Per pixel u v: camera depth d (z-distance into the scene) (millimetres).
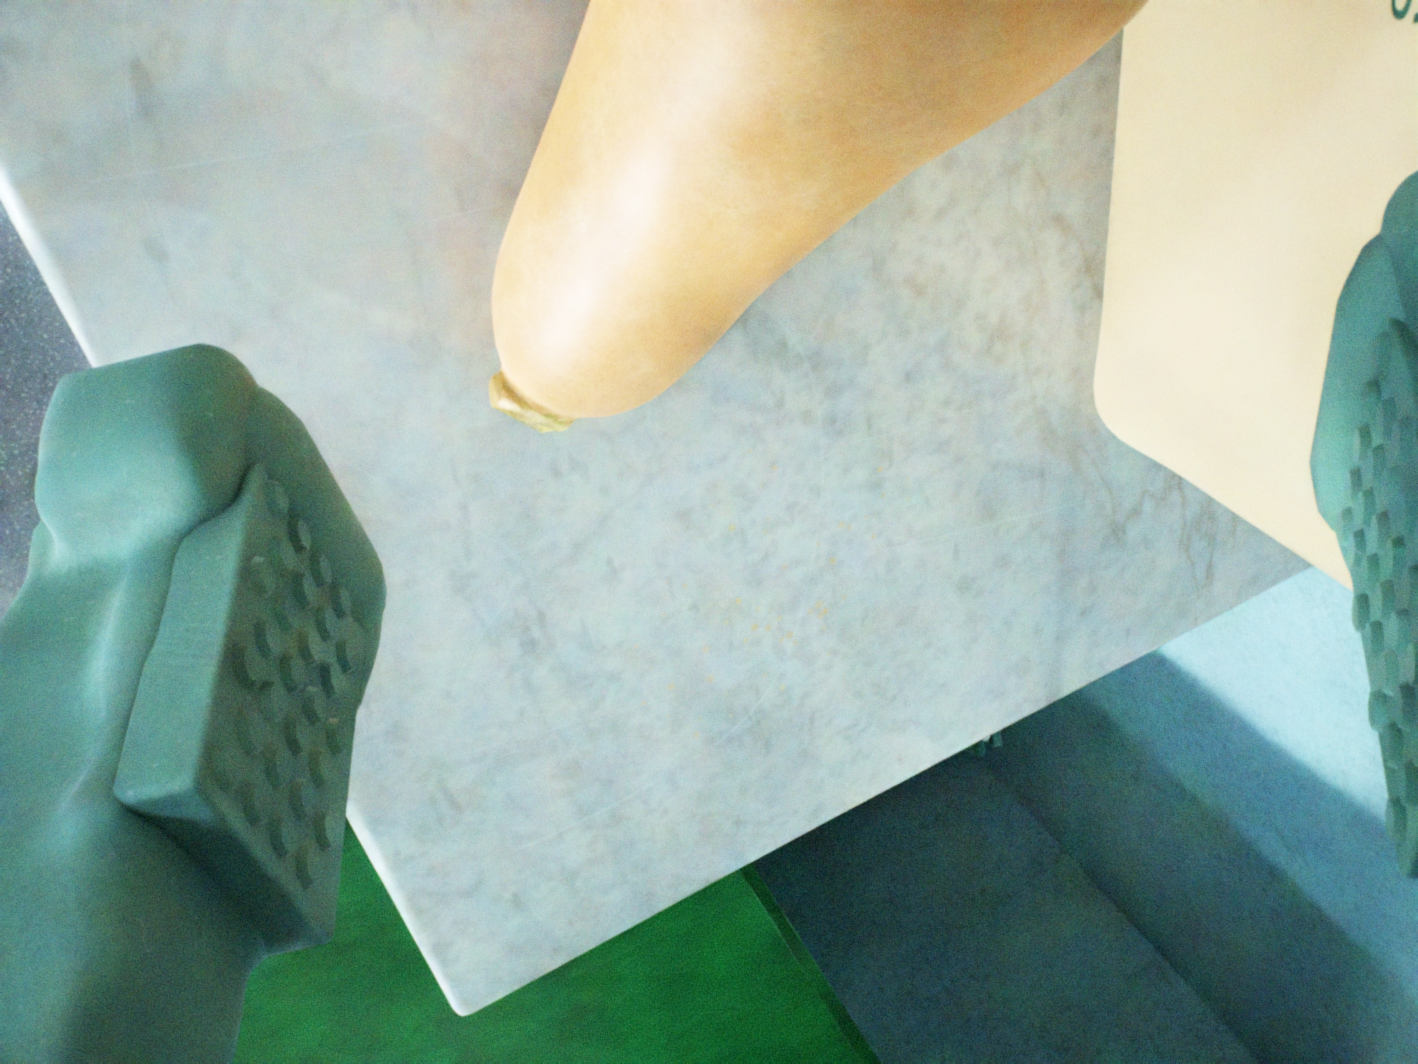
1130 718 1127
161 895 79
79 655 90
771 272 165
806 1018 821
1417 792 76
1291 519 220
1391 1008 939
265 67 163
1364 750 852
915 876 1388
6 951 74
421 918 253
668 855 276
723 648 252
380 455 198
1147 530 291
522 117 181
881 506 251
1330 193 190
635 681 246
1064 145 225
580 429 211
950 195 220
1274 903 1035
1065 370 254
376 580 114
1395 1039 950
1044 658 299
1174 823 1133
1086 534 283
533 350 172
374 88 170
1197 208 216
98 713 85
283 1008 901
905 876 1390
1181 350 232
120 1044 73
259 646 91
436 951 260
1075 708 1215
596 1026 845
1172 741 1077
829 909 1376
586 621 233
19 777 84
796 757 279
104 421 95
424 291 187
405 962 911
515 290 170
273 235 174
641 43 145
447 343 193
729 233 155
